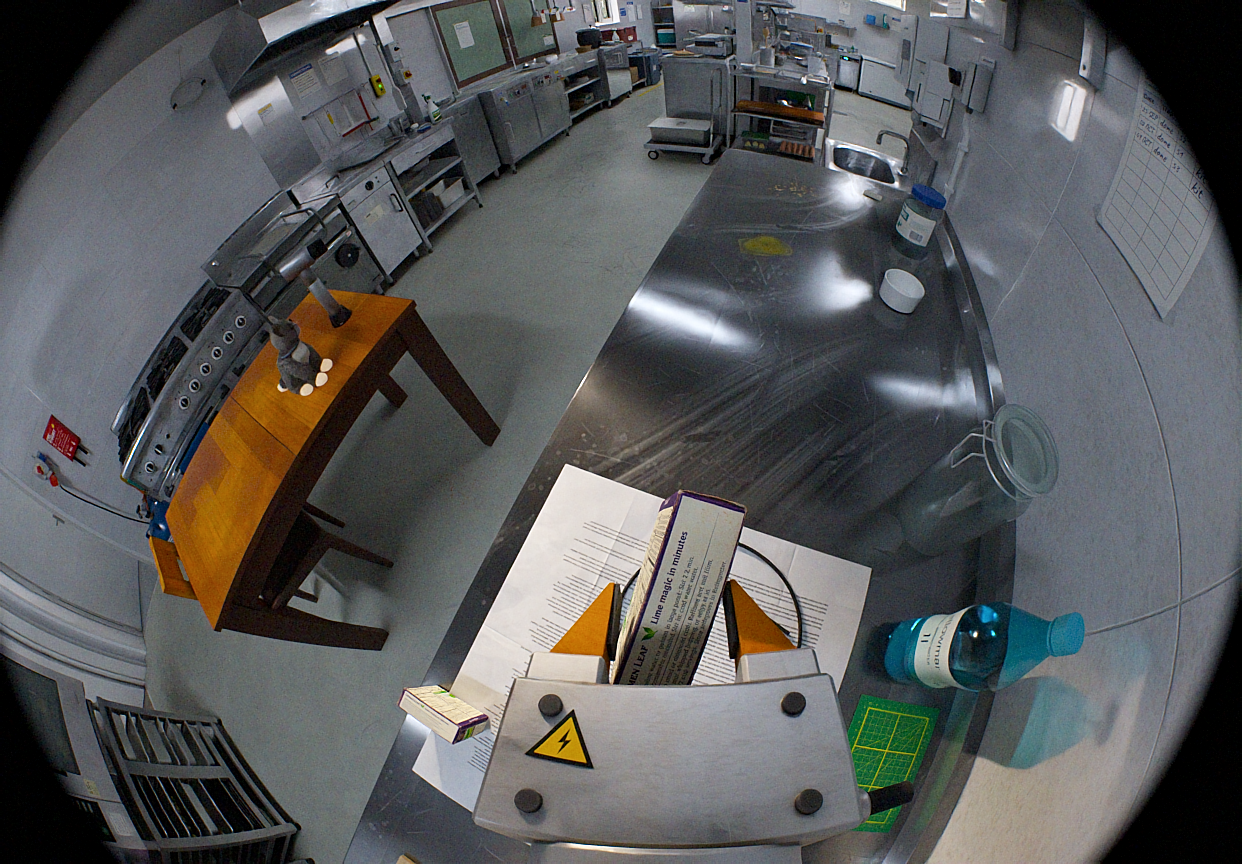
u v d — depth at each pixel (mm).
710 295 675
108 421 1023
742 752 65
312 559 1051
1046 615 224
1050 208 271
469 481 1566
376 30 1349
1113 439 178
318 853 713
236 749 956
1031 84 188
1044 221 296
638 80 4557
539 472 546
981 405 471
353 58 1604
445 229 2757
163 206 983
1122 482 154
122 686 821
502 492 1520
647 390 589
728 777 60
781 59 2052
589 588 457
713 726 72
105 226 621
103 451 1001
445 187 2719
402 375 1951
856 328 597
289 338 752
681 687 83
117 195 608
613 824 54
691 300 675
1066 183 211
